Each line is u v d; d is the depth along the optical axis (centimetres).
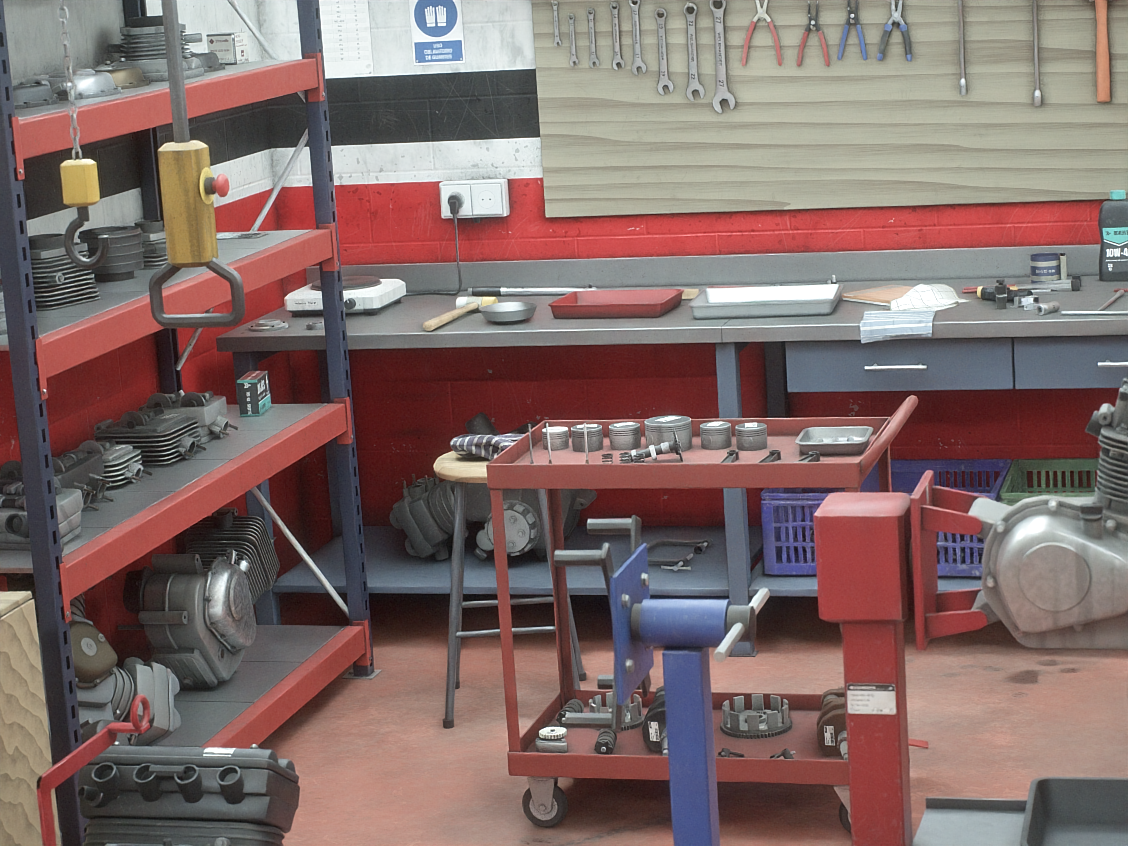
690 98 709.1
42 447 500.4
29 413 498.0
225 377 713.3
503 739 617.2
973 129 692.5
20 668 457.3
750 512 732.0
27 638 459.9
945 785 566.4
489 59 724.7
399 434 754.7
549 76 719.6
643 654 401.2
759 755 550.2
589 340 660.2
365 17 731.3
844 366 647.5
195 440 603.6
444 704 647.2
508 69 723.9
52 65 616.1
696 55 706.9
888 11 691.9
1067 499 368.6
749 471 523.8
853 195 704.4
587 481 533.2
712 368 726.3
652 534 728.9
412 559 718.8
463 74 727.5
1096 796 397.8
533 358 739.3
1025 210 694.9
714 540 717.6
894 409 715.3
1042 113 687.0
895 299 663.1
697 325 654.8
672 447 547.2
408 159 736.8
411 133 735.0
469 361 744.5
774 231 713.8
